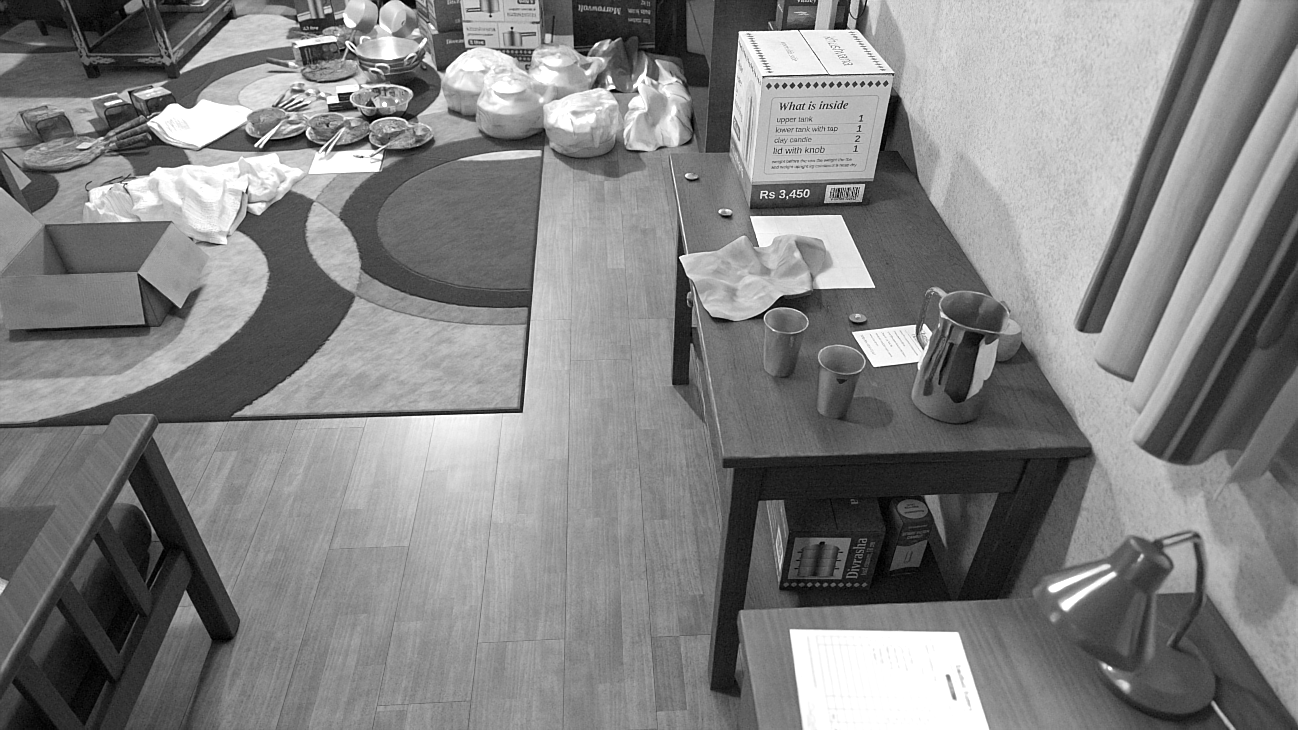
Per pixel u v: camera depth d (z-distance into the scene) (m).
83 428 2.409
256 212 3.336
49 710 1.303
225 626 1.870
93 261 2.948
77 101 4.142
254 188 3.395
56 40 4.781
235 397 2.510
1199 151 0.925
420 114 4.114
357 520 2.169
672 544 2.127
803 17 2.556
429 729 1.747
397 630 1.924
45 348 2.670
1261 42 0.846
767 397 1.469
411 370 2.621
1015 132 1.646
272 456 2.338
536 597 1.999
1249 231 0.829
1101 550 1.397
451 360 2.662
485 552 2.097
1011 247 1.672
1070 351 1.472
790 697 1.007
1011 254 1.673
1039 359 1.576
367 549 2.098
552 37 5.023
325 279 2.999
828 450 1.371
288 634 1.912
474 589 2.013
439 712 1.776
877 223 1.944
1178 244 0.981
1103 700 1.013
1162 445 0.972
